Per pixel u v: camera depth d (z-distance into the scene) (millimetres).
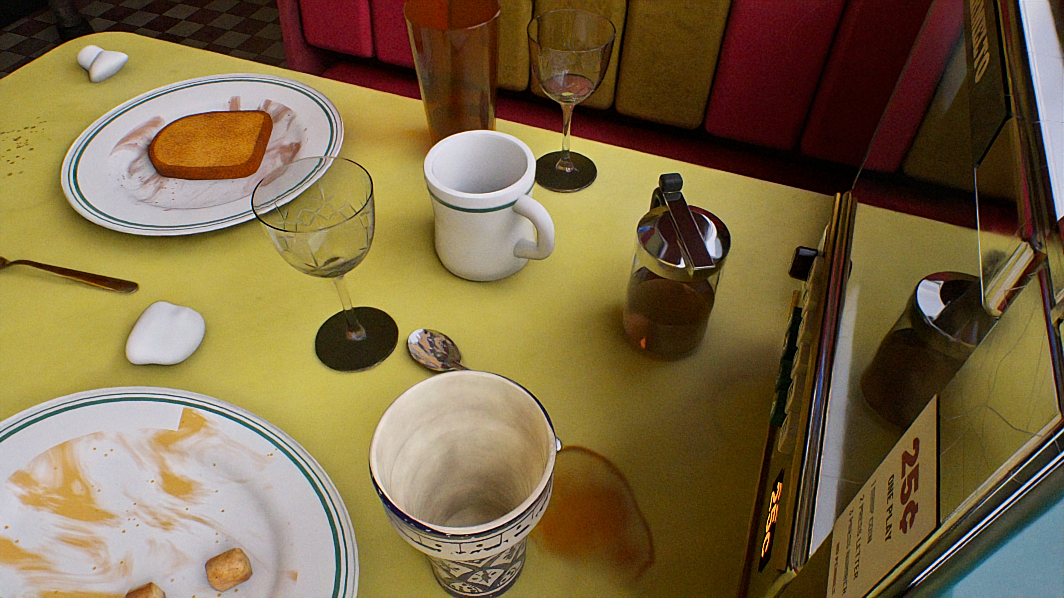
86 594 401
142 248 607
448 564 352
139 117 705
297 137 697
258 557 416
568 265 597
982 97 199
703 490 458
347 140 717
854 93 998
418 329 548
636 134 1224
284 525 420
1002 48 197
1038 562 128
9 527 424
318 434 483
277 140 700
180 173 650
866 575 177
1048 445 115
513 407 362
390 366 523
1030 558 128
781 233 627
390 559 425
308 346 535
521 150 555
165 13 2486
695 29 1025
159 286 576
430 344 536
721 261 463
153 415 467
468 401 370
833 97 1011
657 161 697
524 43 1140
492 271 571
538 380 516
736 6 990
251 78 751
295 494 430
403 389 509
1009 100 178
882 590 168
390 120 742
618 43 1089
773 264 600
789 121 1054
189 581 406
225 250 606
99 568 411
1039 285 131
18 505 432
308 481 434
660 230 470
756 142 1095
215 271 589
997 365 138
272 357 528
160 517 433
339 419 492
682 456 475
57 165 684
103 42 848
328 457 472
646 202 654
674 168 690
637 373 521
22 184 664
